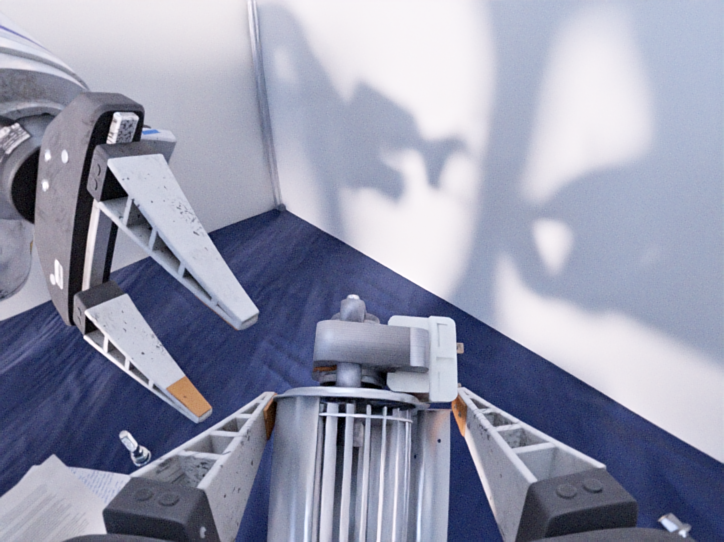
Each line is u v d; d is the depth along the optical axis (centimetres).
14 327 72.4
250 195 111.3
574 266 47.4
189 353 64.4
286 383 57.7
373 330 12.8
